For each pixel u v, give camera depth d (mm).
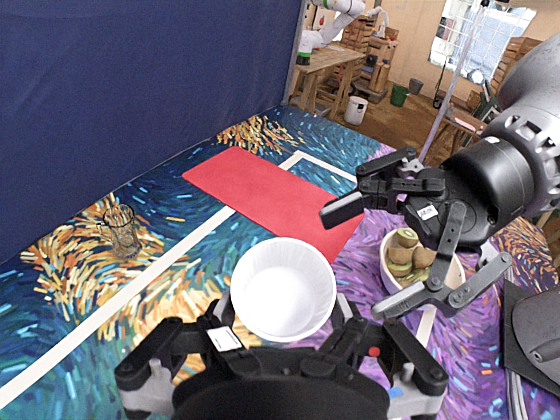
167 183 778
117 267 554
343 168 987
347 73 2884
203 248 638
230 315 181
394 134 3273
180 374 427
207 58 791
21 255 508
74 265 529
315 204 811
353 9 1629
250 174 863
